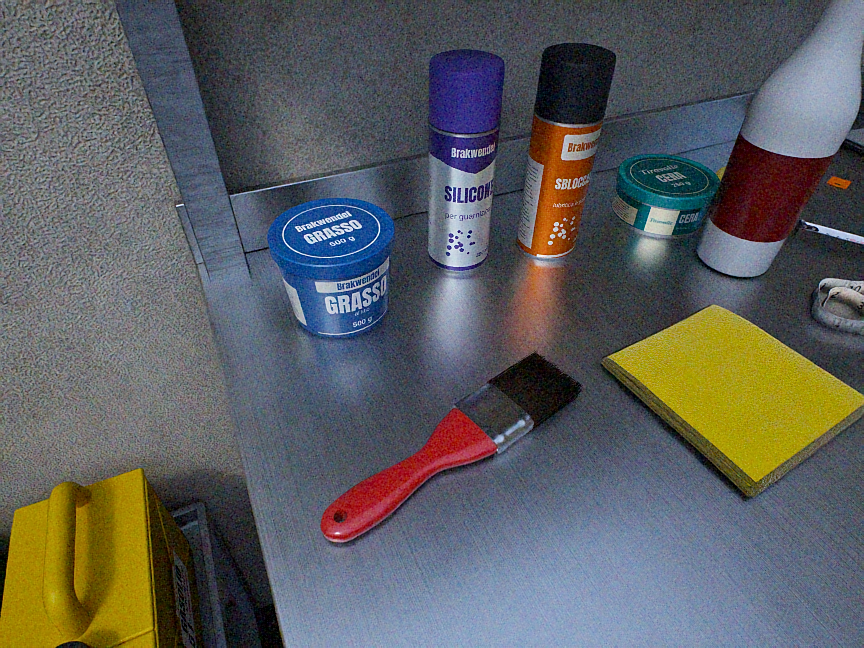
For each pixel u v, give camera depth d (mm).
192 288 600
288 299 526
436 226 534
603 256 587
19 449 634
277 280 549
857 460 398
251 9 461
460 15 539
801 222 620
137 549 585
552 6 575
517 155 658
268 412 424
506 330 497
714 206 549
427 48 546
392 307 519
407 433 410
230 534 917
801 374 445
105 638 521
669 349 468
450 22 539
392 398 436
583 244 604
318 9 482
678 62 696
